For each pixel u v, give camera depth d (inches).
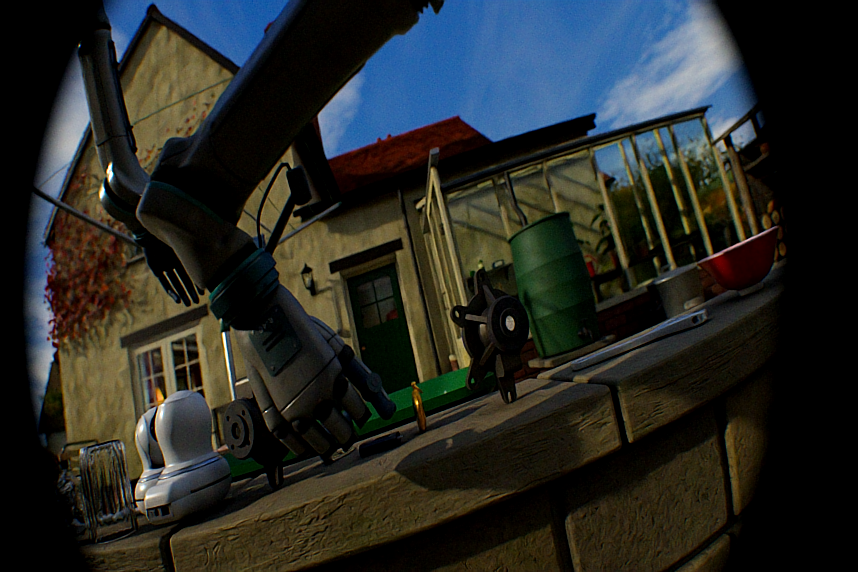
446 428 17.59
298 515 13.54
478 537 14.38
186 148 9.90
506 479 13.63
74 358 195.77
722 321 15.42
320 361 11.47
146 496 14.20
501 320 16.70
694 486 14.36
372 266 211.06
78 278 197.76
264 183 208.18
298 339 11.45
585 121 203.13
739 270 17.95
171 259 26.62
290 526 13.48
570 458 13.69
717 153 121.85
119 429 190.08
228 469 17.31
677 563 14.26
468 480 13.64
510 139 199.55
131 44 220.94
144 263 202.96
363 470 15.10
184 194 9.74
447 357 193.71
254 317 11.49
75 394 192.80
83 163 213.28
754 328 14.21
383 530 13.44
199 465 15.89
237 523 13.53
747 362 14.02
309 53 7.82
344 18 7.41
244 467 25.27
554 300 90.40
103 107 19.40
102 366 195.01
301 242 203.14
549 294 90.92
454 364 178.74
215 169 9.32
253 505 15.05
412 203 205.36
